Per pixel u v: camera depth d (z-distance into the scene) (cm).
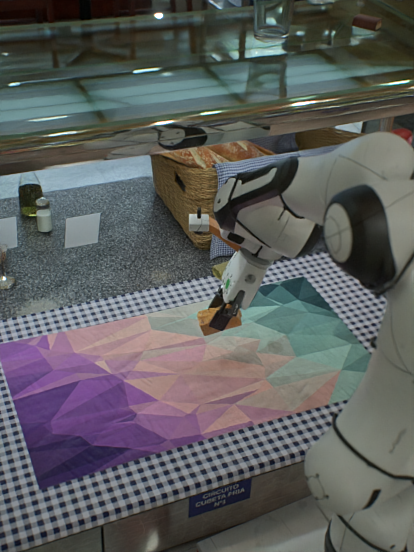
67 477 131.2
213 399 147.4
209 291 175.4
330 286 178.9
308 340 162.7
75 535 133.5
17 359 154.3
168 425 141.5
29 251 185.5
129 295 172.8
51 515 125.0
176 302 171.6
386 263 86.5
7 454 134.8
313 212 107.5
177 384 150.3
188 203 185.4
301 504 139.2
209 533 149.1
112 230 194.7
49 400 145.5
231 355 157.8
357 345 162.1
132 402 145.9
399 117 471.0
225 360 156.5
